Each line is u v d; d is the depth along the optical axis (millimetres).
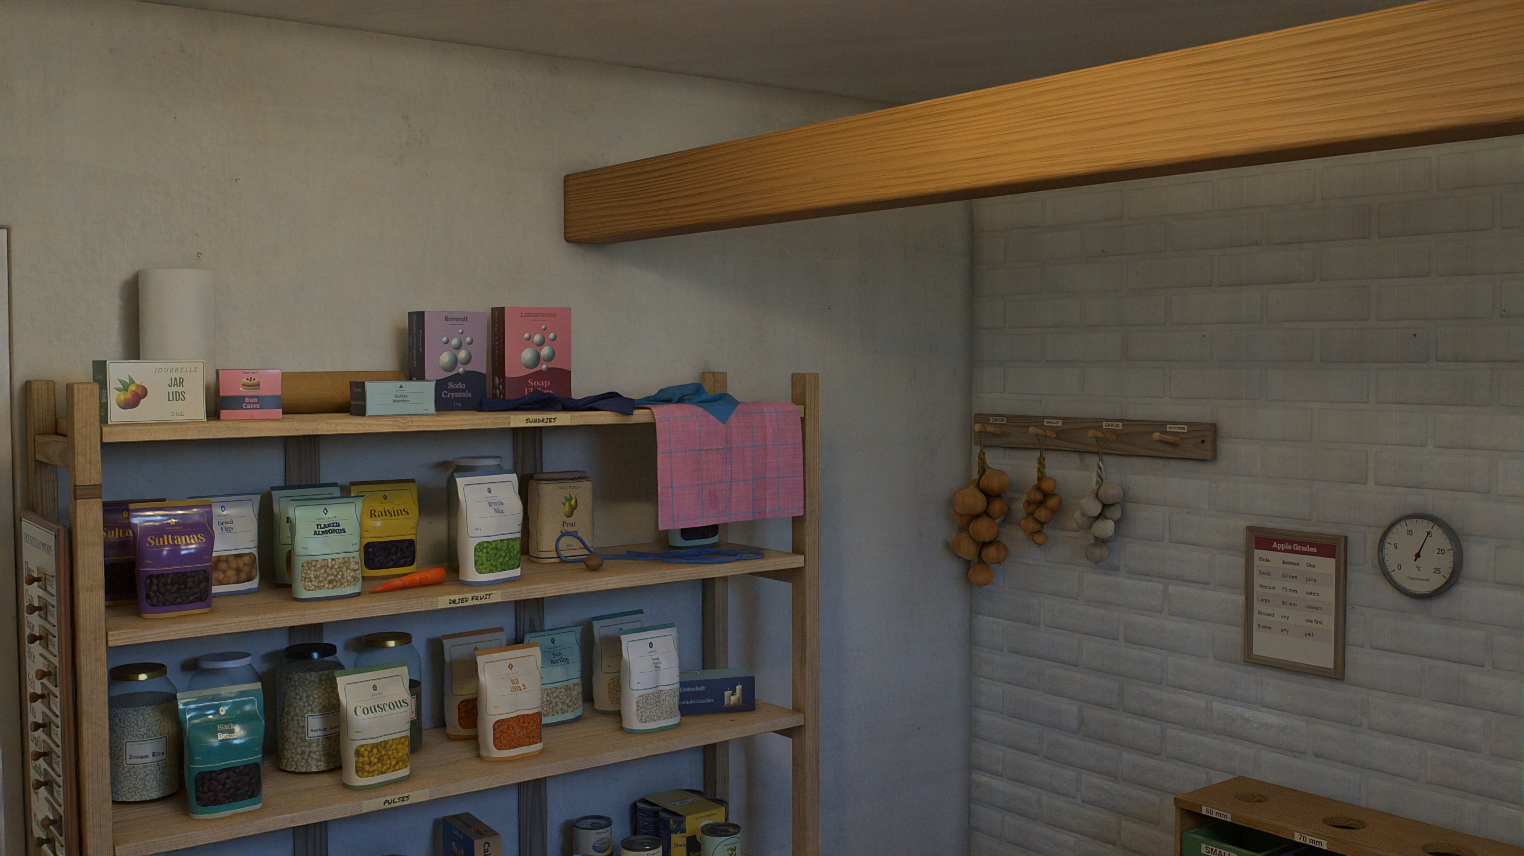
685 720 2637
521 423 2305
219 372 2106
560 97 2713
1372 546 2605
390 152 2511
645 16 2383
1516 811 2404
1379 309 2578
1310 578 2695
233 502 2254
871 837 3262
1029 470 3265
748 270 2996
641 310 2839
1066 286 3162
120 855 1950
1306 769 2721
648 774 2886
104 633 1928
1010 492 3317
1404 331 2542
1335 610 2653
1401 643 2562
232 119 2343
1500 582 2417
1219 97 1570
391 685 2270
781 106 3034
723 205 2314
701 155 2359
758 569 2608
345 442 2480
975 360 3392
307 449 2433
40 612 2010
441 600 2231
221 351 2346
